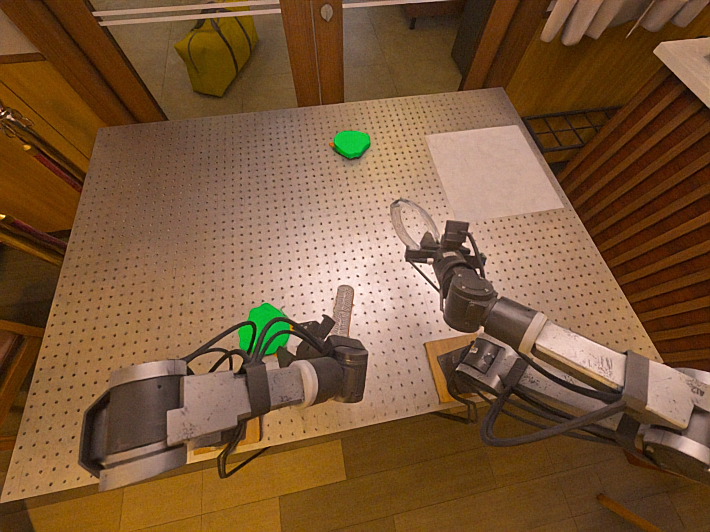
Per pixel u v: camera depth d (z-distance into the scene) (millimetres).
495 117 1046
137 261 777
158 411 255
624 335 726
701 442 269
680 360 1007
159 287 748
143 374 259
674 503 1226
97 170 902
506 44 1169
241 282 760
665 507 1219
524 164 955
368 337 708
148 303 730
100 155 927
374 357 689
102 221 826
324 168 928
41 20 818
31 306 1508
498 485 1237
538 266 800
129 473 228
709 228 888
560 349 342
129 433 240
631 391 290
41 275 1580
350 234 828
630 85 1448
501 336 378
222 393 289
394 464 1259
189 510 1177
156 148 945
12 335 1030
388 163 943
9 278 1568
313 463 1253
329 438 1294
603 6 963
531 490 1232
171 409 263
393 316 732
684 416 276
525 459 1279
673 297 1012
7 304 1509
